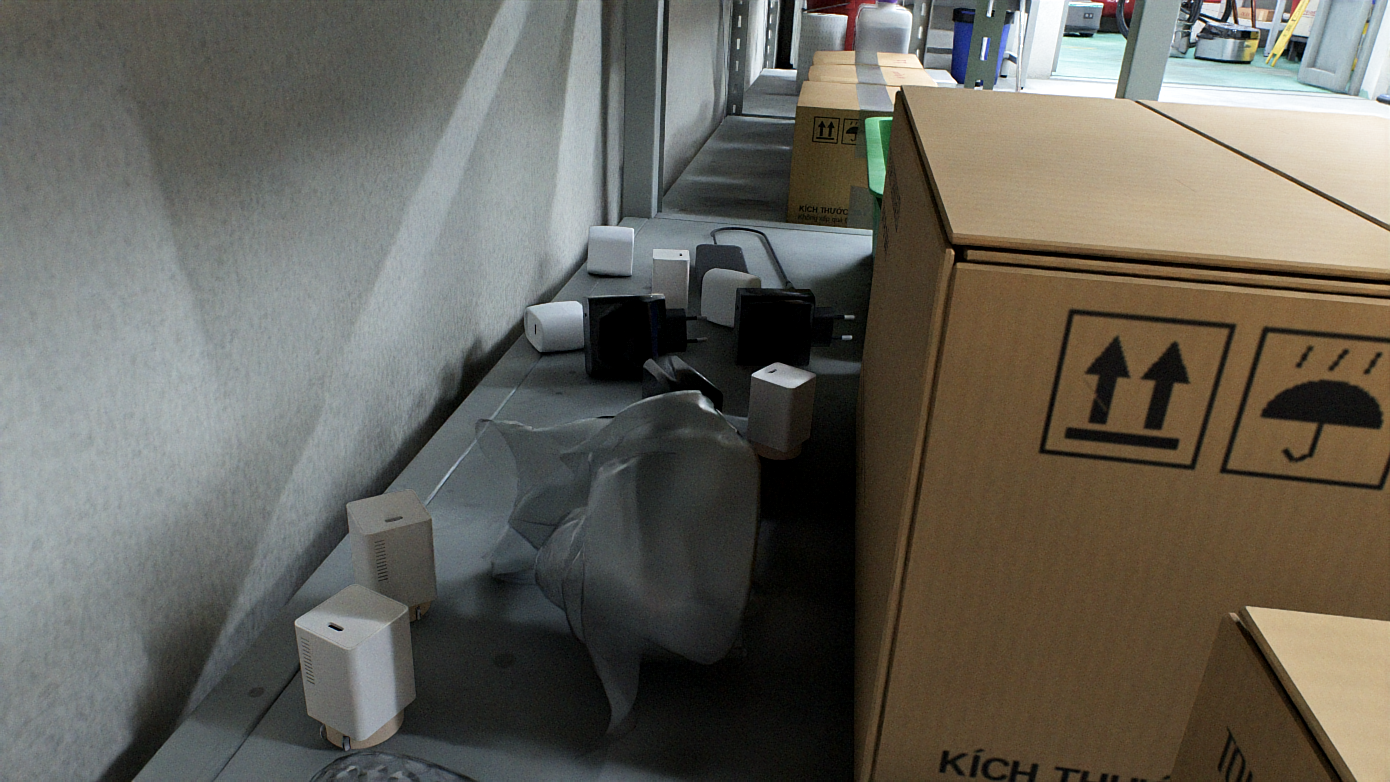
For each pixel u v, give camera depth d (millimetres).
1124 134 490
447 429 683
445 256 743
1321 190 380
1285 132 524
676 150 1818
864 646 425
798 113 1338
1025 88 4306
